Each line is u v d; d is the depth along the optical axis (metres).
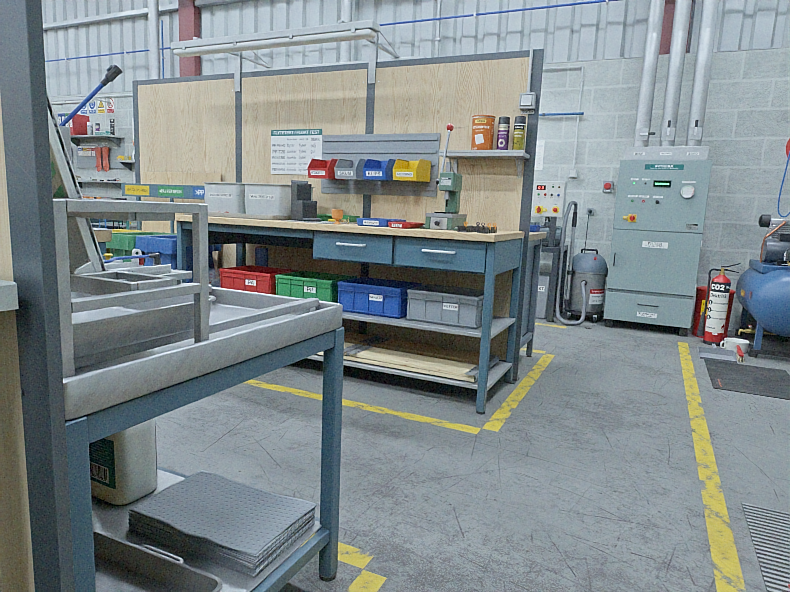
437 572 1.548
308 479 2.037
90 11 8.327
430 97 3.327
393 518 1.807
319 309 1.423
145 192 4.209
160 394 0.895
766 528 1.835
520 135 3.022
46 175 0.658
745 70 4.872
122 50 8.185
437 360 3.066
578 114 5.461
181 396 0.937
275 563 1.310
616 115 5.355
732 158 4.996
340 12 6.626
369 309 3.101
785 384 3.493
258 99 3.857
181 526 1.347
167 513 1.400
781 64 4.758
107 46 8.270
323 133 3.671
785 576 1.591
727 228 5.082
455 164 3.307
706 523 1.858
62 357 0.746
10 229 0.681
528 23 5.736
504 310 3.300
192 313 1.002
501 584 1.510
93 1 8.274
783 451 2.474
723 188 5.056
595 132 5.454
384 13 6.349
